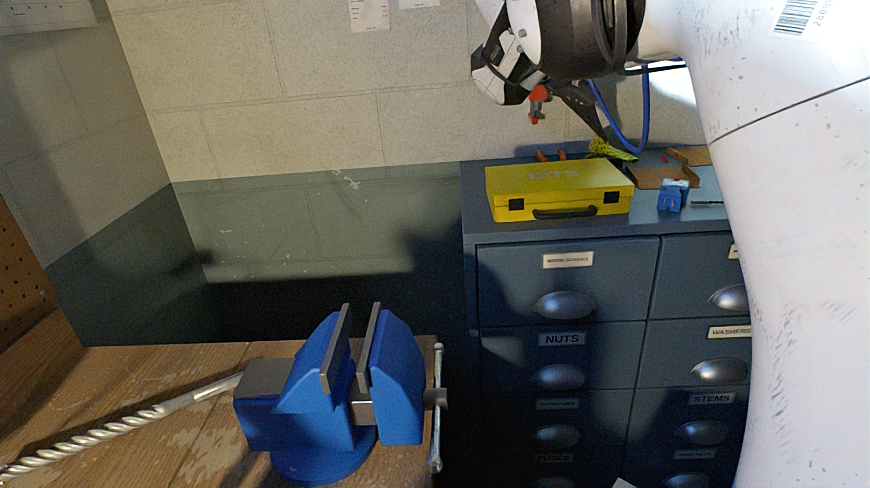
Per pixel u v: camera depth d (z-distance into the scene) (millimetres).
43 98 772
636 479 981
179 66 981
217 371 721
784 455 166
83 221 845
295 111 1017
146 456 588
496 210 741
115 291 915
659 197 732
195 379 709
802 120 159
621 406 878
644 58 276
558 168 808
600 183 732
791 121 162
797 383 170
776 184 172
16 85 723
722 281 735
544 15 255
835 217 156
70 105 828
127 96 977
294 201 1122
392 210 1121
